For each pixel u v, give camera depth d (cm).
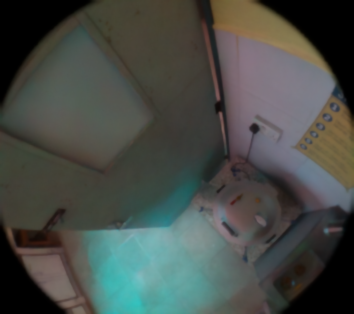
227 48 54.4
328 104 39.0
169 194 125.9
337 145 46.2
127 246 195.2
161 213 140.0
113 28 35.9
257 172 125.6
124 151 65.3
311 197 87.8
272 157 92.7
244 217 80.7
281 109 57.7
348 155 44.0
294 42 34.5
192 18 47.8
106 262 197.5
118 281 183.6
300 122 54.5
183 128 83.9
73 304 168.5
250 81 59.4
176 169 107.5
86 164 58.7
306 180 79.6
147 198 104.8
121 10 34.0
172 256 173.3
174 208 156.1
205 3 43.5
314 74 36.3
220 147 138.9
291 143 68.1
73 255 218.8
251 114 76.6
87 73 40.5
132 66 46.1
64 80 37.6
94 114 49.3
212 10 45.5
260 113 70.3
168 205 139.6
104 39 36.1
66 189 56.7
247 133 95.0
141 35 41.7
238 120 91.5
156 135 72.9
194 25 50.1
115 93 49.8
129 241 196.6
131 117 59.8
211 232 168.2
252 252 108.5
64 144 48.1
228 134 119.6
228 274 149.0
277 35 36.8
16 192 43.1
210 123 100.4
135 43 42.2
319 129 48.8
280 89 50.7
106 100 49.2
